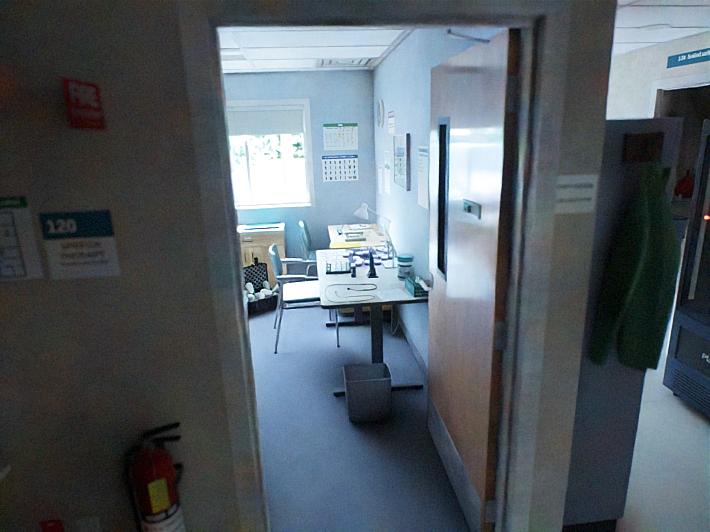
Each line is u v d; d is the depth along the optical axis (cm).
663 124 161.6
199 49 124.5
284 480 252.0
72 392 147.4
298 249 569.7
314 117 531.2
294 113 531.0
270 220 556.7
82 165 130.1
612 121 159.3
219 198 135.3
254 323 466.4
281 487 247.0
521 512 178.4
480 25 135.9
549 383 165.7
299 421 303.9
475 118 178.2
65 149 128.5
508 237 164.0
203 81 126.7
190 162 133.0
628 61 454.1
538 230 148.6
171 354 147.6
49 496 156.3
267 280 527.4
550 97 137.9
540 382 163.8
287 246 567.3
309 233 552.8
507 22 135.9
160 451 149.3
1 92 123.1
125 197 133.6
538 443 172.1
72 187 131.3
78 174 130.6
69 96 109.0
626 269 162.3
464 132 191.5
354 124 537.8
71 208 132.8
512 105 152.0
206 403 153.4
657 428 284.1
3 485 153.4
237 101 516.9
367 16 127.8
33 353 142.7
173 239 138.2
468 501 215.2
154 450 147.2
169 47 124.7
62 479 155.1
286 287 428.6
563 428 171.5
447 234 223.9
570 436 172.8
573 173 146.1
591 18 134.3
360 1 125.6
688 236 291.0
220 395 153.2
